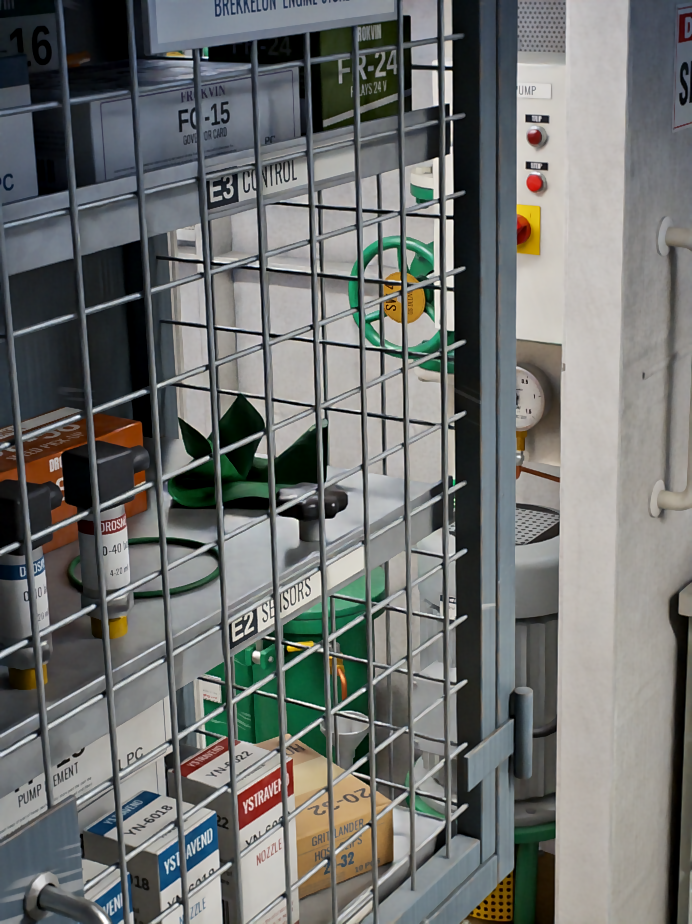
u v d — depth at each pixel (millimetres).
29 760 899
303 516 1138
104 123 904
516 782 2671
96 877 922
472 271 1162
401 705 3577
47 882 867
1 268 789
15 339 1263
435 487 1225
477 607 1235
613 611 2335
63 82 805
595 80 2139
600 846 2452
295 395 3502
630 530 2335
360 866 1269
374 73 1114
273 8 921
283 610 1078
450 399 2862
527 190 2399
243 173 976
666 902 2680
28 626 940
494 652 1262
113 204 890
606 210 2179
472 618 1240
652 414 2340
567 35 2151
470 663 1252
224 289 3481
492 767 1278
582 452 2293
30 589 838
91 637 1020
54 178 919
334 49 1076
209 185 952
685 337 2400
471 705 1262
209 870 1108
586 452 2290
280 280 3443
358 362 3397
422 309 2635
